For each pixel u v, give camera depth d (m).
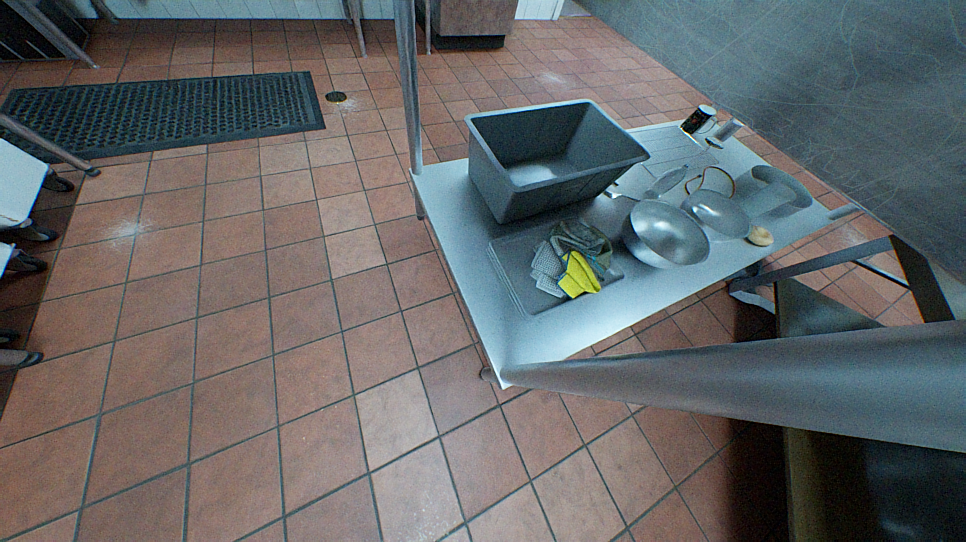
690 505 0.644
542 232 0.662
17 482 0.517
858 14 0.117
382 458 0.613
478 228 0.688
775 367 0.098
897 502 0.564
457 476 0.614
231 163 0.999
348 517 0.556
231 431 0.601
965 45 0.099
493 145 0.743
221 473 0.564
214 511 0.534
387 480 0.594
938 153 0.110
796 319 0.781
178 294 0.737
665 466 0.680
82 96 1.056
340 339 0.734
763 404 0.102
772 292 1.035
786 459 0.585
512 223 0.713
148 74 1.196
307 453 0.599
